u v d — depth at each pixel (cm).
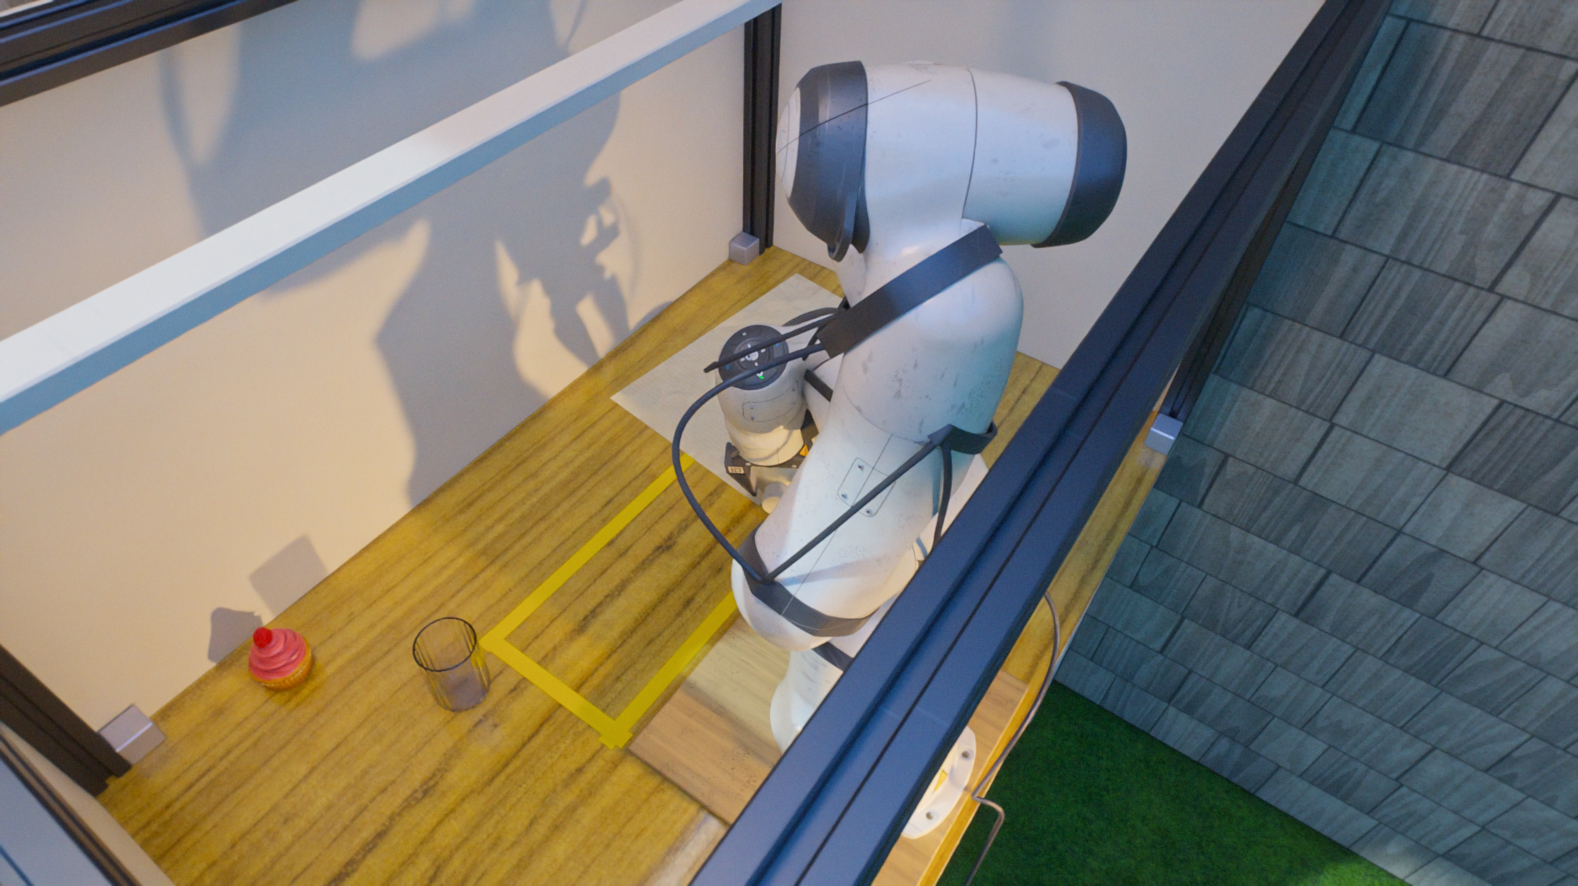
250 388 94.0
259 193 85.8
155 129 75.9
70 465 82.0
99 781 94.3
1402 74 105.2
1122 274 129.4
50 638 87.5
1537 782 149.2
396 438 114.4
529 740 100.8
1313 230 120.6
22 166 69.3
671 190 140.1
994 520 35.8
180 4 69.9
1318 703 166.8
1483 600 136.4
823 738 29.5
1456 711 150.4
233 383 92.1
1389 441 130.9
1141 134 116.5
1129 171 120.2
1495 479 125.2
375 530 118.3
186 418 89.5
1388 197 113.2
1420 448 128.9
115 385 82.3
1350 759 170.1
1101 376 43.1
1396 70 105.3
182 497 92.8
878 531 67.5
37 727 85.8
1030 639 111.5
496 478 126.5
